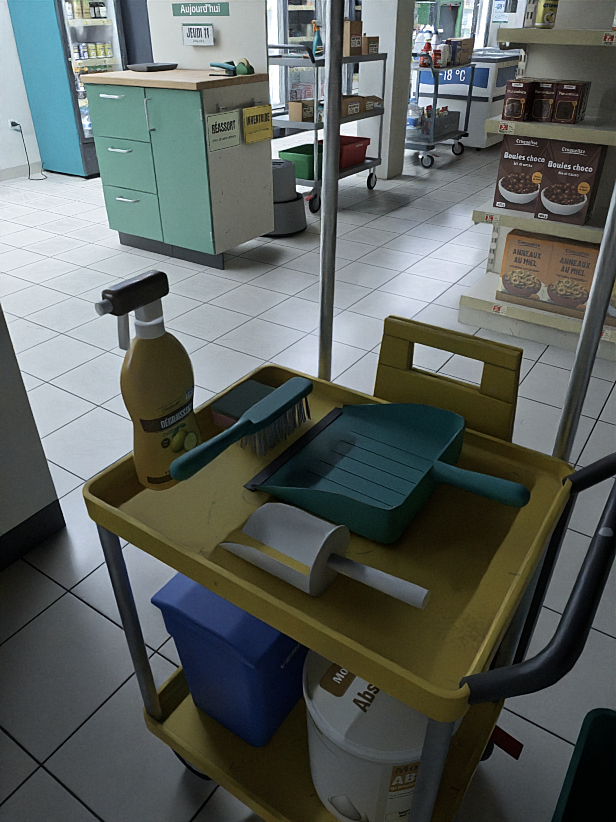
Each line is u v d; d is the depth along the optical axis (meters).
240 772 0.965
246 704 0.913
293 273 3.270
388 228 3.942
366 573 0.610
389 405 0.893
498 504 0.769
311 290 3.071
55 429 2.059
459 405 0.879
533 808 1.071
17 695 1.254
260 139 3.184
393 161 5.070
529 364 2.430
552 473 0.813
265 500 0.777
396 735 0.774
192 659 0.945
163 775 1.122
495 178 5.135
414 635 0.608
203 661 0.923
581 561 1.561
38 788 1.100
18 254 3.549
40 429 2.059
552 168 2.274
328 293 0.936
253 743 0.986
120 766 1.135
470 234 3.839
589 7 2.239
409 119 5.324
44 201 4.548
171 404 0.737
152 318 0.695
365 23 4.578
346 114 4.189
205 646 0.878
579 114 2.233
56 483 1.823
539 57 2.406
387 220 4.093
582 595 0.522
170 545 0.678
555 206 2.330
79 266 3.374
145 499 0.779
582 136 2.137
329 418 0.929
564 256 2.404
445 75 5.879
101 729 1.195
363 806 0.843
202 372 2.380
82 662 1.320
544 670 0.479
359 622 0.622
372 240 3.736
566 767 1.130
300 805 0.924
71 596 1.470
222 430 0.906
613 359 2.444
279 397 0.870
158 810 1.071
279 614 0.614
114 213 3.503
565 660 0.477
